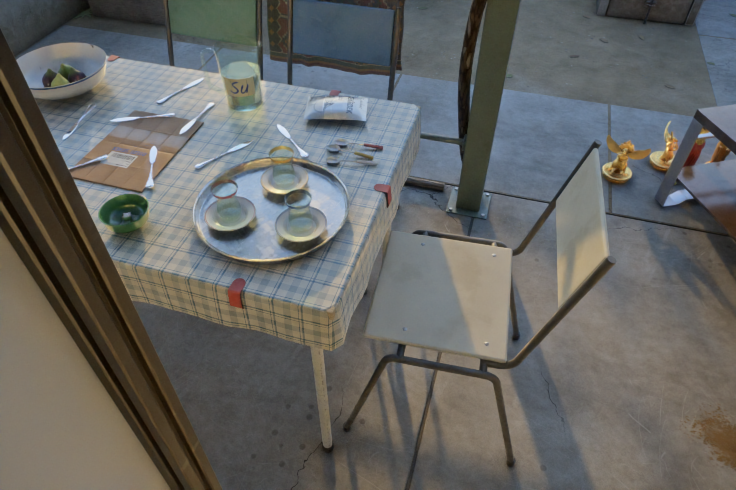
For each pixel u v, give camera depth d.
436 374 1.802
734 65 3.207
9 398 0.312
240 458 1.609
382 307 1.423
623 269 2.115
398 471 1.582
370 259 1.242
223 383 1.780
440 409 1.714
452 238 1.628
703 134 2.172
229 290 1.080
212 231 1.192
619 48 3.359
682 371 1.805
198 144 1.419
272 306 1.078
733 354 1.849
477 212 2.332
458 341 1.350
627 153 2.413
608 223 2.292
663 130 2.753
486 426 1.675
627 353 1.853
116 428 0.419
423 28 3.556
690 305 1.993
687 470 1.581
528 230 2.264
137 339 0.368
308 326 1.086
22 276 0.302
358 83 3.078
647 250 2.184
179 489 0.520
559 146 2.662
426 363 1.327
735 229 2.029
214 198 1.267
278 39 2.062
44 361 0.332
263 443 1.640
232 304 1.102
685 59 3.261
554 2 3.831
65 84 1.481
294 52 1.959
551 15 3.686
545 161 2.580
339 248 1.160
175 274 1.112
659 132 2.741
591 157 1.270
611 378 1.788
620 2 3.588
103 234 1.191
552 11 3.729
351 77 3.124
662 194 2.334
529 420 1.688
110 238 1.183
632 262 2.140
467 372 1.311
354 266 1.128
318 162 1.365
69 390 0.359
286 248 1.156
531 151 2.635
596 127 2.773
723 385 1.769
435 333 1.367
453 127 2.776
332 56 1.927
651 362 1.829
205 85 1.622
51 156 0.266
